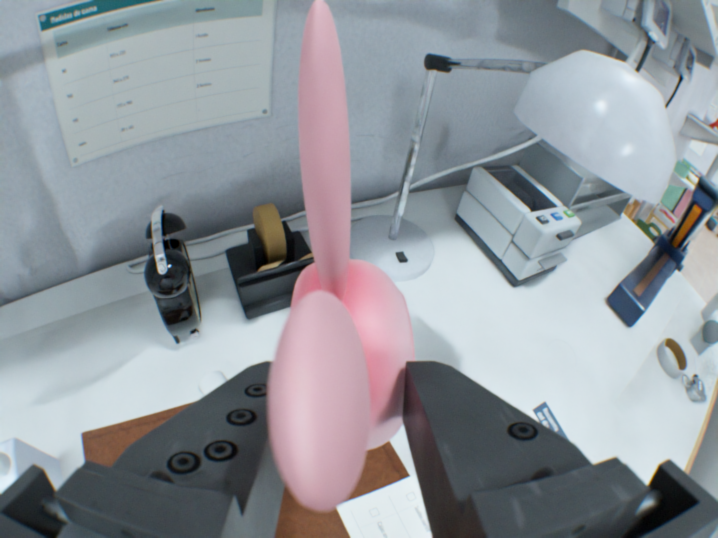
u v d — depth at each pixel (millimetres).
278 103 437
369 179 629
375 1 372
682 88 1025
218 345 393
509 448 67
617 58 621
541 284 549
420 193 681
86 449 256
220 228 543
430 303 487
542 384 412
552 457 61
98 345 352
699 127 1294
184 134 396
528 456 63
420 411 91
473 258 567
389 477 313
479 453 66
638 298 480
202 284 452
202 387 322
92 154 329
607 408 388
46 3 165
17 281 355
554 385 412
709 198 325
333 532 264
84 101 274
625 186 141
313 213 87
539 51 555
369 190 650
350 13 374
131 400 317
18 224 308
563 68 147
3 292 344
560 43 555
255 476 59
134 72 292
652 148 124
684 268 2469
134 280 435
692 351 484
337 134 74
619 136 128
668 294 604
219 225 537
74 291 397
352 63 440
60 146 292
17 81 198
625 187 141
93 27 218
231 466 60
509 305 505
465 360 428
